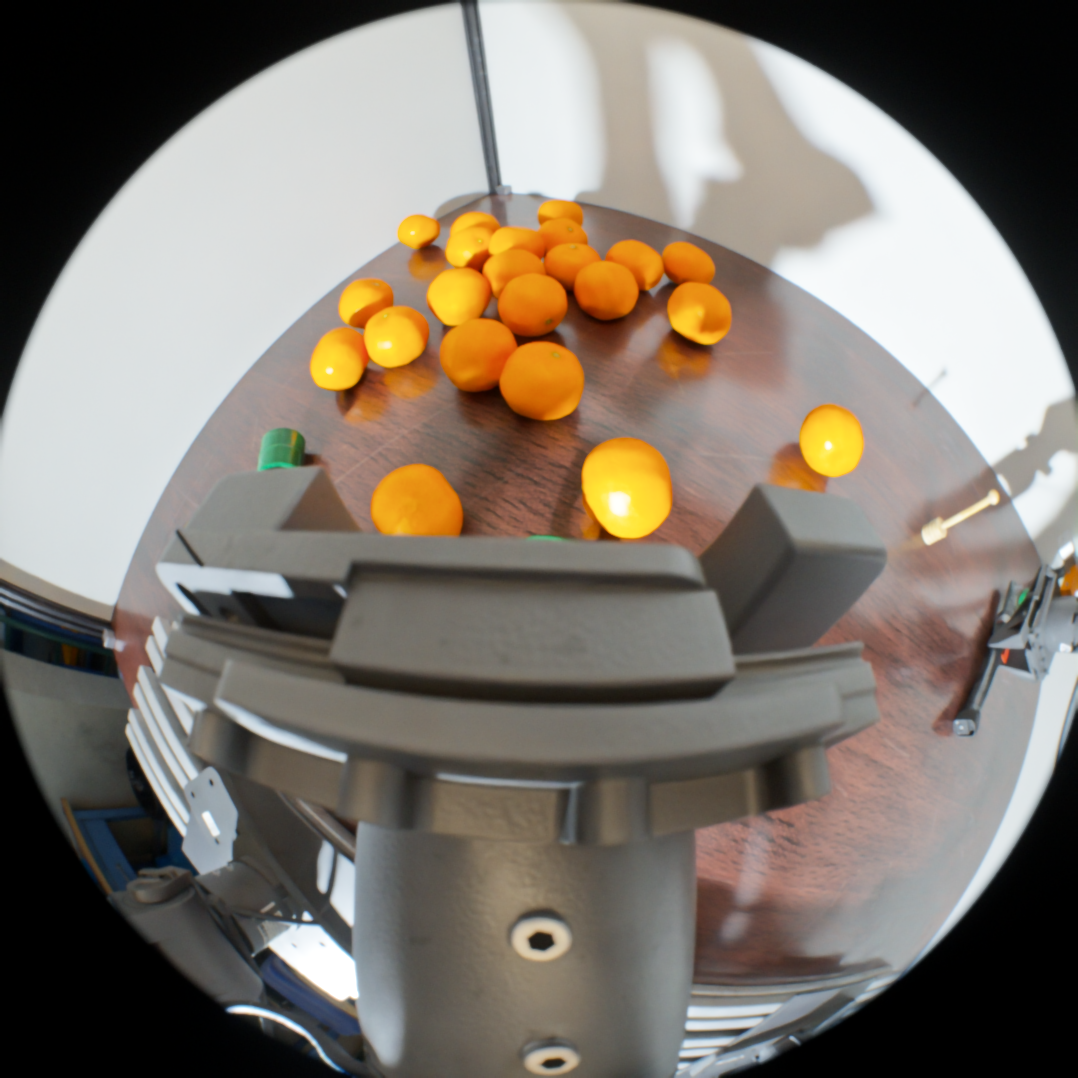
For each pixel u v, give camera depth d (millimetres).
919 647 203
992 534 224
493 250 294
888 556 230
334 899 135
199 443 306
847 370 293
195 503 279
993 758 133
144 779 557
